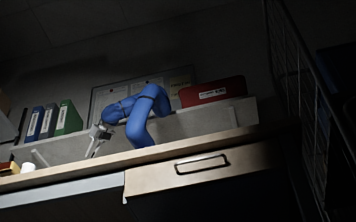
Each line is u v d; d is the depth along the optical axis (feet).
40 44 9.547
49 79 8.762
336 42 7.307
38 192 3.783
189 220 3.873
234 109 5.886
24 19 9.002
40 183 3.833
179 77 7.676
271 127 3.482
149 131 6.114
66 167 3.752
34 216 4.289
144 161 3.685
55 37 9.432
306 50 3.799
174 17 9.246
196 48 8.215
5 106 7.490
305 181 3.143
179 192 3.482
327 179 4.351
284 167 3.328
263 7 5.816
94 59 8.861
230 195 3.582
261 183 3.472
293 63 7.200
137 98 5.031
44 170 3.796
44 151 6.293
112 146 6.319
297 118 3.479
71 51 9.336
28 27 9.168
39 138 6.445
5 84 9.078
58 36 9.418
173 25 9.022
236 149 3.548
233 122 6.010
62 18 9.065
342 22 7.662
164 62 8.153
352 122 3.091
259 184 3.482
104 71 8.452
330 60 3.808
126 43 8.985
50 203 4.113
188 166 3.549
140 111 4.823
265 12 5.874
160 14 9.186
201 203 3.649
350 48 3.857
